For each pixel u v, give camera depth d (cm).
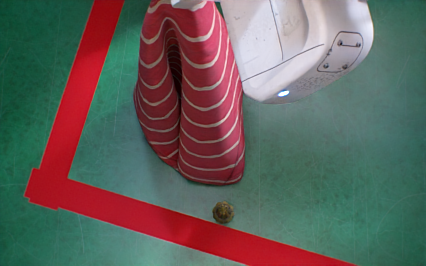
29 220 95.8
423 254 94.4
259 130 97.1
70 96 98.1
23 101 98.1
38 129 97.5
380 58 98.2
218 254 94.8
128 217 95.6
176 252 94.9
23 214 95.9
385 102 97.4
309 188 95.9
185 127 79.8
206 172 89.9
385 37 98.7
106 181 96.4
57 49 99.0
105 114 97.7
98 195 96.1
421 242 94.6
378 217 95.2
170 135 86.0
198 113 75.4
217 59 69.3
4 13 99.9
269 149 96.7
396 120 97.0
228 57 76.7
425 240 94.7
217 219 91.8
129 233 95.4
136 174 96.5
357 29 47.9
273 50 48.9
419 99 97.4
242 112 93.3
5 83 98.5
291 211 95.5
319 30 45.8
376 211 95.3
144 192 96.1
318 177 96.1
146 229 95.4
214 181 93.1
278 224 95.3
